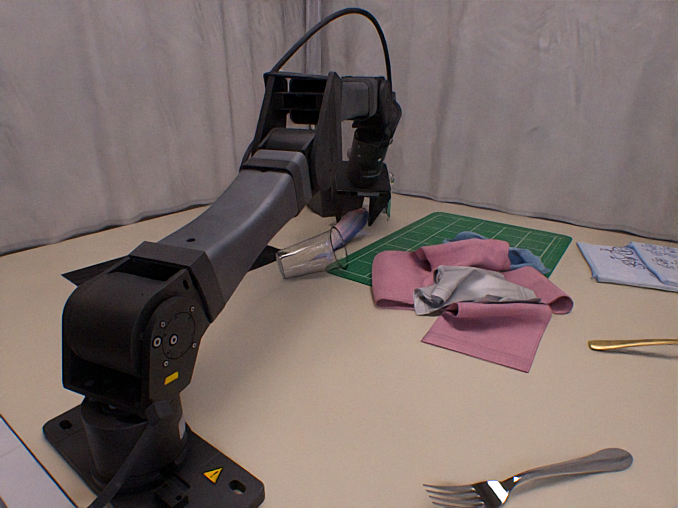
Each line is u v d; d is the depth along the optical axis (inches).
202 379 16.27
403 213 38.75
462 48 37.68
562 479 12.26
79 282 23.94
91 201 31.75
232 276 13.11
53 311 20.84
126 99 32.46
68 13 27.71
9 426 13.96
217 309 12.60
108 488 9.27
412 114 42.56
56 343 18.26
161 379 10.44
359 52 43.53
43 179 28.43
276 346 18.47
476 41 37.08
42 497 11.46
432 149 43.08
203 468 11.95
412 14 39.30
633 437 13.80
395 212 39.01
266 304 22.03
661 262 27.27
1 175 26.79
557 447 13.40
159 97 34.18
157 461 11.27
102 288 10.56
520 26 34.96
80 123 30.03
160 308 10.22
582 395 15.76
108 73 30.50
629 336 19.70
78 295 10.54
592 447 13.40
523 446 13.43
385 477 12.28
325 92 17.31
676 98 30.35
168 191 36.83
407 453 13.12
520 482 11.68
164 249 12.01
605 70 32.33
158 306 10.39
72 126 29.41
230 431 13.82
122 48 31.10
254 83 41.81
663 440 13.67
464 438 13.73
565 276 26.13
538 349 18.60
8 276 24.53
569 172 36.03
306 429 13.99
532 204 38.28
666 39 29.49
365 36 42.76
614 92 32.16
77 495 11.44
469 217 37.67
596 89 33.11
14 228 28.15
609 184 34.09
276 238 31.66
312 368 17.07
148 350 9.95
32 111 27.20
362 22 42.36
